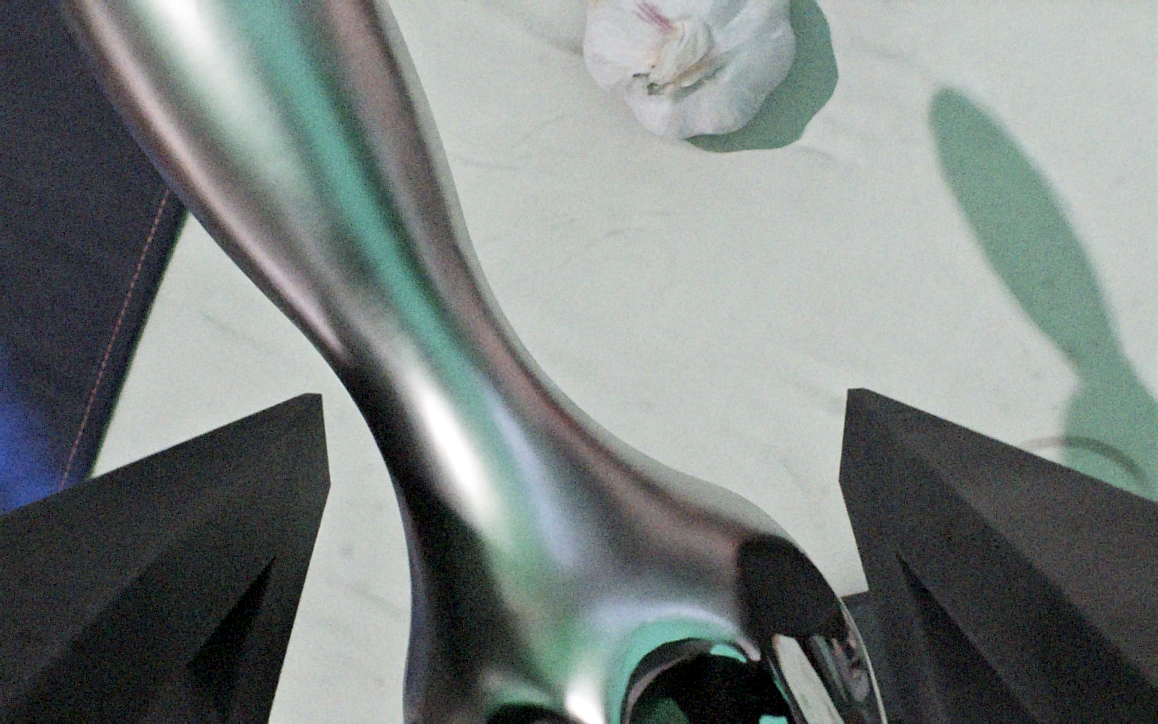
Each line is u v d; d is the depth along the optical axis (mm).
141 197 433
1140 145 427
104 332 445
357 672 477
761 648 128
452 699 131
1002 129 426
